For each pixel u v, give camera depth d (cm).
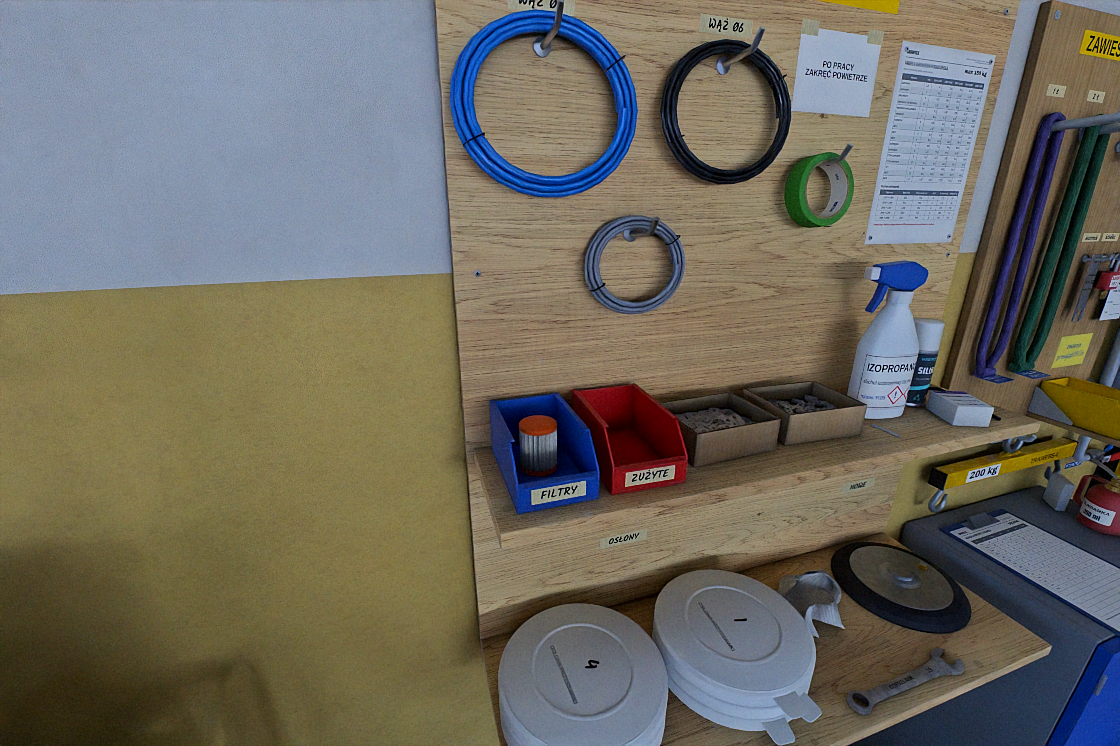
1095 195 92.5
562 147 59.1
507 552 75.7
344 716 78.0
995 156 83.5
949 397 76.5
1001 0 71.9
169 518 59.9
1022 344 96.1
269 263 54.7
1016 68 78.9
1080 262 97.6
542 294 64.2
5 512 54.1
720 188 67.3
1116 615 82.6
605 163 57.6
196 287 53.2
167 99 47.3
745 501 88.8
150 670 65.4
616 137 56.6
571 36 53.3
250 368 57.5
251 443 60.2
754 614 76.1
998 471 106.4
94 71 45.0
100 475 56.0
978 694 96.9
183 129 48.5
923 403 81.4
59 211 47.4
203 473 59.5
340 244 56.3
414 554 72.5
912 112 73.2
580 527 53.1
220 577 64.3
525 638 72.1
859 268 79.7
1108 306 102.8
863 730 65.5
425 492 69.8
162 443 57.0
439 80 53.7
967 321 92.3
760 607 77.4
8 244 46.9
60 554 57.3
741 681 65.2
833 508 97.5
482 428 67.6
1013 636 79.5
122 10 44.3
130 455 56.3
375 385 62.7
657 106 61.0
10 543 55.2
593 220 63.2
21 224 46.8
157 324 53.1
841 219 75.4
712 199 67.5
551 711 61.5
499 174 54.2
